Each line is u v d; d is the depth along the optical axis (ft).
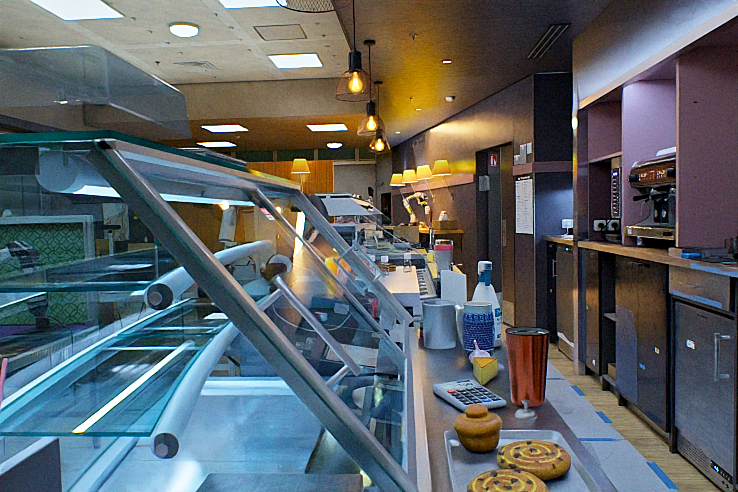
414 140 32.402
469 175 23.979
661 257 9.944
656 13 9.961
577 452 3.125
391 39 14.294
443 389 4.097
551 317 18.047
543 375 3.844
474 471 2.920
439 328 5.526
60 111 26.893
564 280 16.468
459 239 25.639
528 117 18.688
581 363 14.941
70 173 2.399
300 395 2.365
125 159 2.392
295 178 28.212
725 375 8.279
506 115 20.343
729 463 8.316
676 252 9.579
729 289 8.054
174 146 38.908
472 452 3.150
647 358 10.855
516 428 3.490
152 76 26.827
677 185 9.868
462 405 3.800
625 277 11.865
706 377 8.909
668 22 9.542
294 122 30.089
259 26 20.093
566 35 14.316
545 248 18.540
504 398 4.052
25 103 24.414
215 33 20.778
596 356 13.800
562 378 14.684
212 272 2.363
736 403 8.057
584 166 14.670
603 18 12.558
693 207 9.834
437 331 5.531
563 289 16.593
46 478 2.164
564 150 18.336
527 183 18.883
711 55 9.683
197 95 28.406
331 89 27.943
